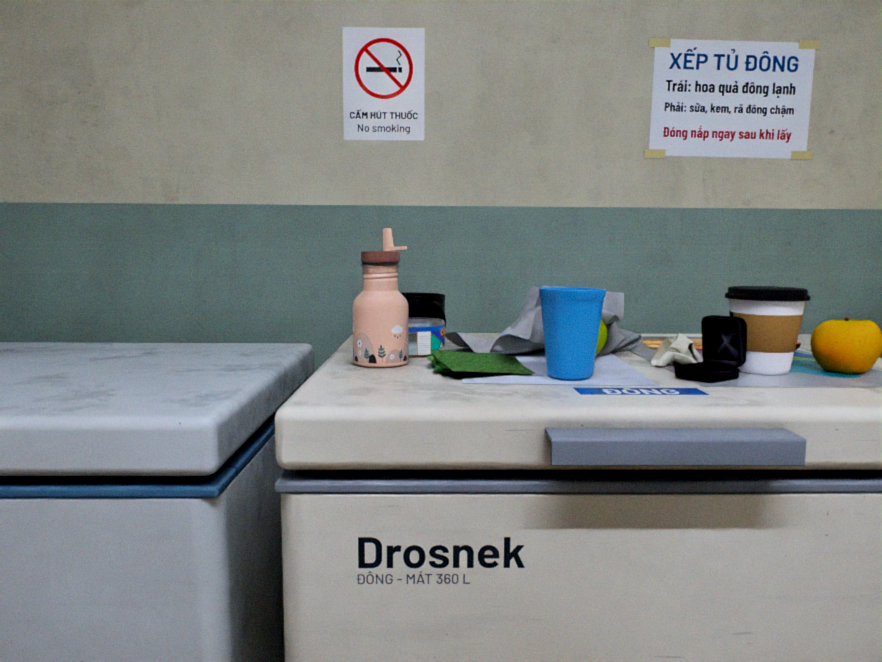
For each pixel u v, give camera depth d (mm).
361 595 593
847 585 601
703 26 1170
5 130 1168
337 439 571
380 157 1186
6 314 1207
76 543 623
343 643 598
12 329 1211
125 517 621
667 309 1230
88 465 610
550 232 1209
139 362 916
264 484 796
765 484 588
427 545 588
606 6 1162
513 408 578
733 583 599
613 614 600
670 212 1209
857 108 1192
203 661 641
